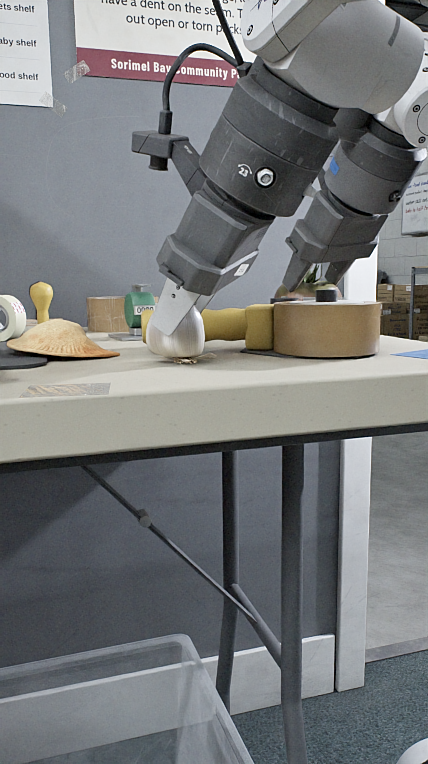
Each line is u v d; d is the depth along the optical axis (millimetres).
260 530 1201
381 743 1157
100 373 525
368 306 587
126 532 1121
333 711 1243
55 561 1090
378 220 723
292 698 731
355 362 568
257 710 1249
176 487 1135
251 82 446
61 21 958
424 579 1770
